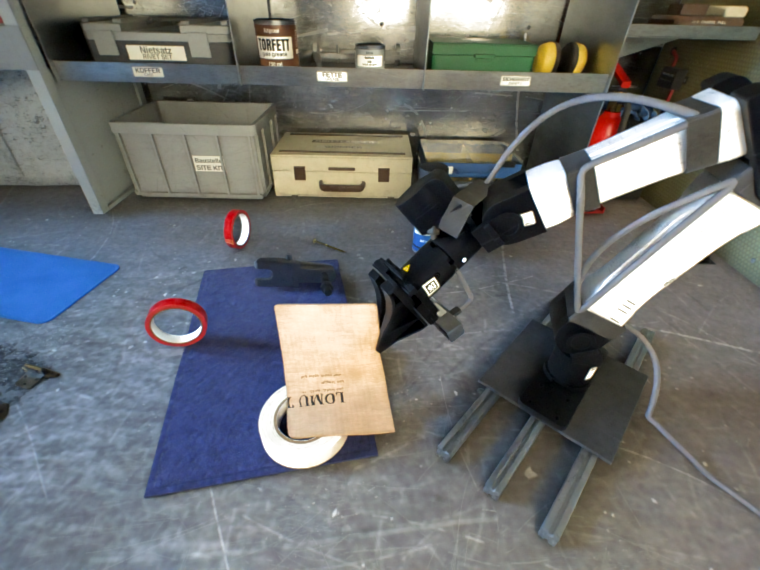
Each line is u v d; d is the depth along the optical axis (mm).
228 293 790
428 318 506
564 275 873
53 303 757
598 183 400
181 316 737
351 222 1059
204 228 1015
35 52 842
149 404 578
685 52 1071
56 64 888
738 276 884
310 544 434
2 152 1154
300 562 420
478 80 899
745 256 885
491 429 555
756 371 654
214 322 719
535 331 685
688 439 549
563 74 890
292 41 917
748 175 350
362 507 467
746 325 748
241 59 898
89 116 1016
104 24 892
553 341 665
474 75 893
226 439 530
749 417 580
